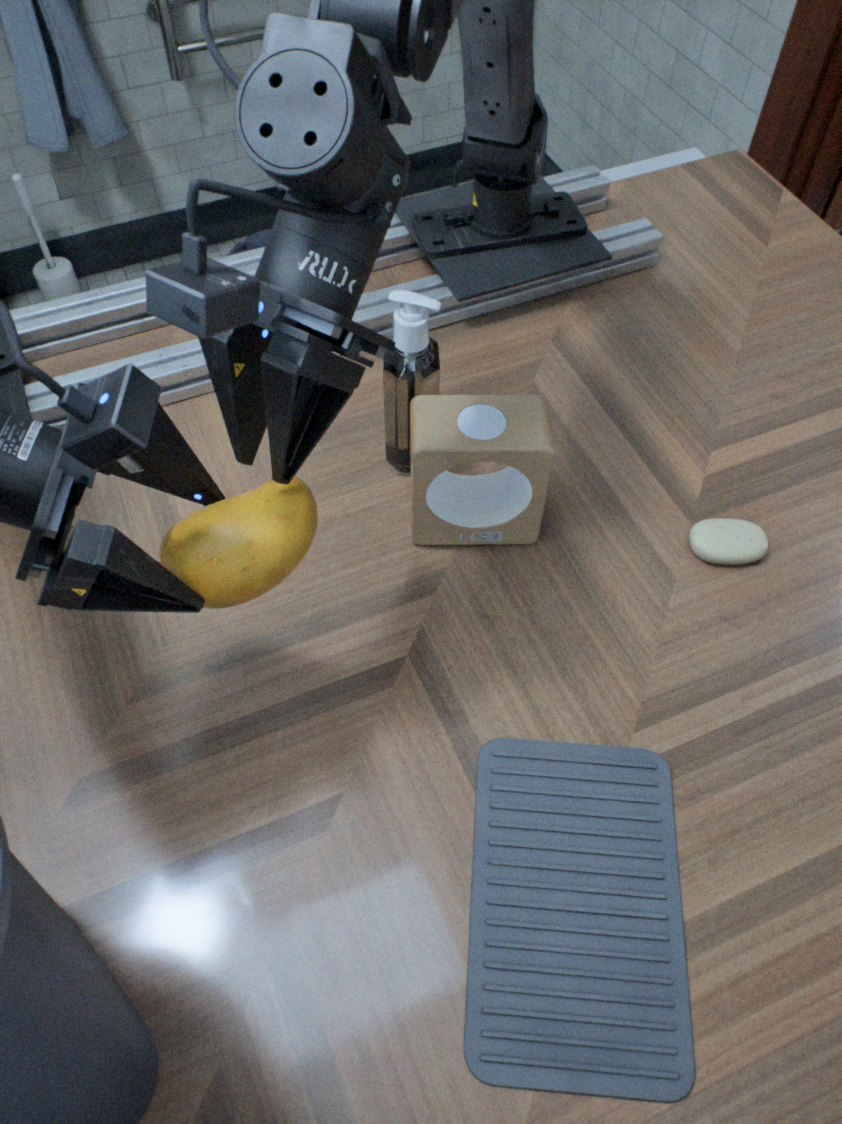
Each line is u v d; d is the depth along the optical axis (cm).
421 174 259.1
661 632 76.6
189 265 45.2
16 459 48.8
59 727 71.2
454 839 66.3
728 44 176.2
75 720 71.6
